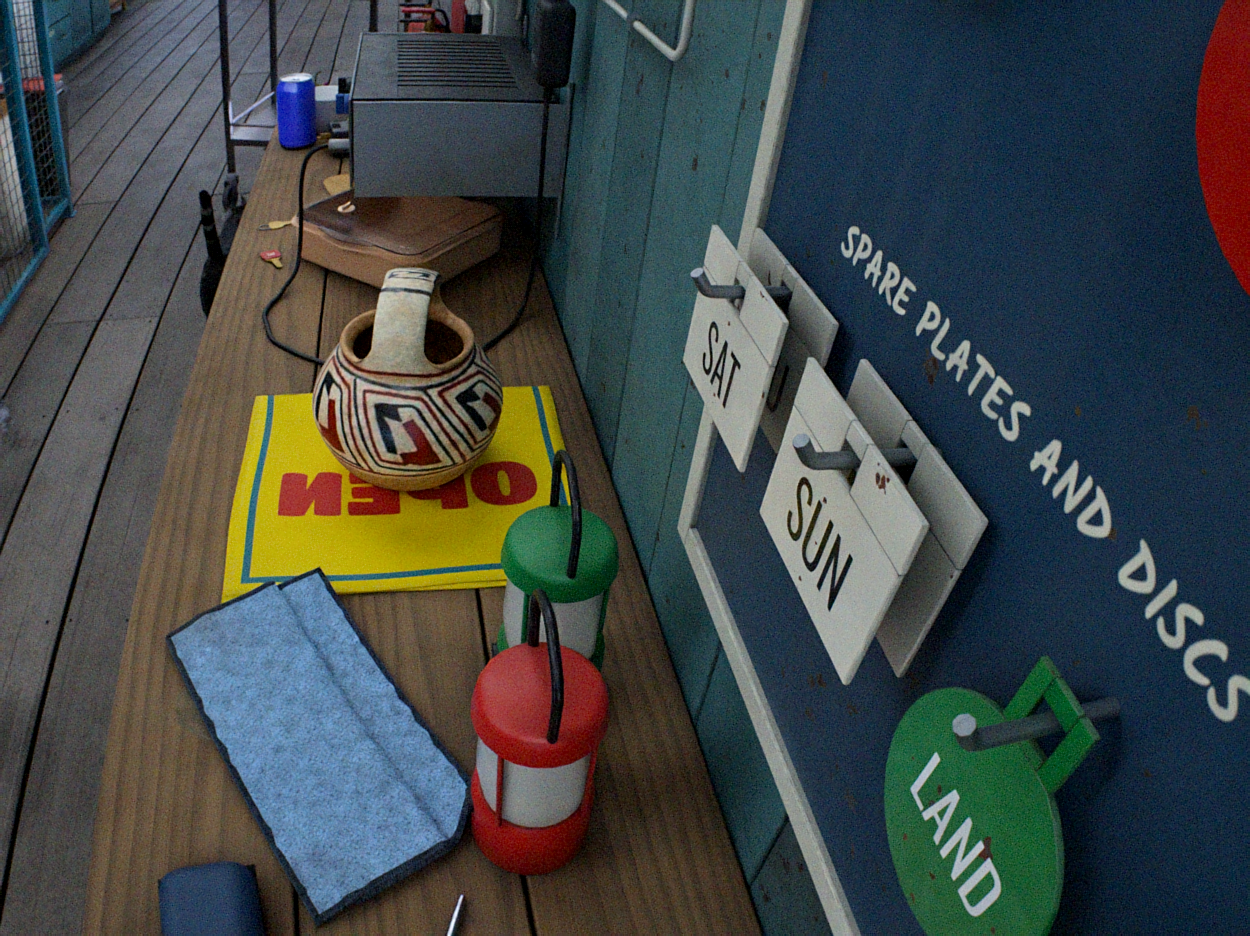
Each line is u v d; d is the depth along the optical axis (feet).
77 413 6.957
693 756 1.955
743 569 1.572
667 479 2.184
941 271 0.946
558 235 3.393
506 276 3.637
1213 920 0.571
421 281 2.218
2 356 7.469
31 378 7.255
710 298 1.332
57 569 5.595
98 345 7.788
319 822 1.660
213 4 21.225
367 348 2.581
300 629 2.037
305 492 2.454
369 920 1.553
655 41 1.910
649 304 2.258
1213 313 0.587
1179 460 0.633
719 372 1.307
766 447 1.450
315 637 2.056
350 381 2.248
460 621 2.181
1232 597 0.580
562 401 2.976
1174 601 0.640
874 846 1.130
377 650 2.074
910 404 1.027
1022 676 0.837
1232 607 0.580
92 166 11.327
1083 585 0.750
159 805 1.656
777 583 1.430
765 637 1.486
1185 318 0.616
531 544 1.726
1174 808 0.628
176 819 1.640
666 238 2.091
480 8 4.666
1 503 5.986
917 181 0.974
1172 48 0.584
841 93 1.124
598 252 2.766
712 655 1.906
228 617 2.029
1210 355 0.594
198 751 1.776
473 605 2.227
